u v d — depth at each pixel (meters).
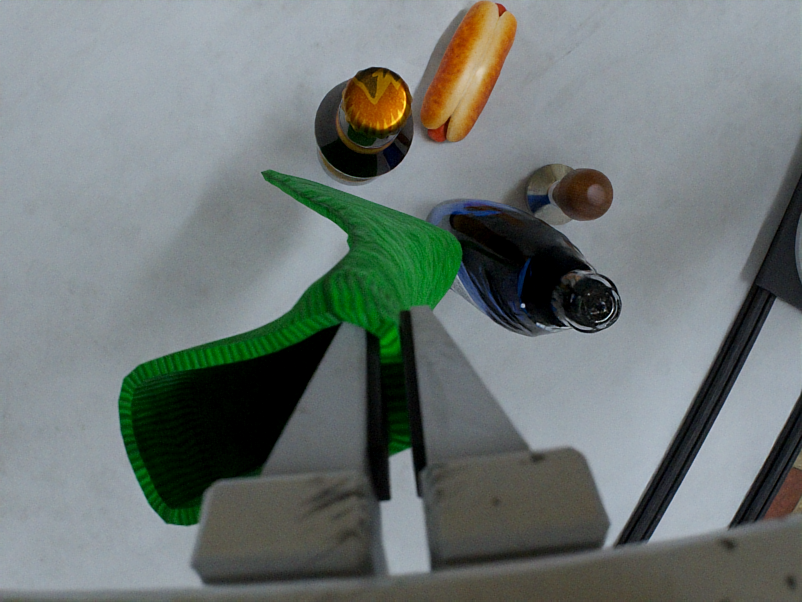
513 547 0.053
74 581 0.508
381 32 0.452
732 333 0.539
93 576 0.509
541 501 0.056
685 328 0.537
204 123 0.448
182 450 0.125
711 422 0.538
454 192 0.484
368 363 0.087
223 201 0.462
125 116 0.439
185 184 0.455
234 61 0.442
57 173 0.440
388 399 0.091
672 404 0.551
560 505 0.055
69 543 0.500
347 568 0.053
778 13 0.490
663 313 0.531
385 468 0.076
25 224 0.444
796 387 0.570
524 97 0.476
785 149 0.516
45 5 0.413
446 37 0.459
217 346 0.106
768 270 0.509
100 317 0.466
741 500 0.588
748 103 0.503
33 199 0.441
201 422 0.136
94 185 0.446
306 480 0.060
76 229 0.450
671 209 0.512
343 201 0.224
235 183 0.460
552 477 0.058
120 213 0.453
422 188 0.480
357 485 0.060
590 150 0.492
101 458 0.489
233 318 0.481
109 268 0.460
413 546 0.544
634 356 0.535
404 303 0.128
